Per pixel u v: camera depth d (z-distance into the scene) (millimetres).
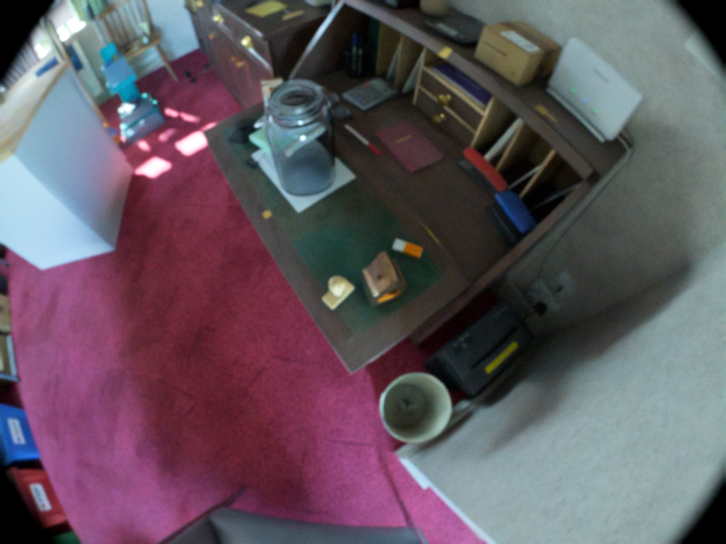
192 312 1361
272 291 1423
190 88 1972
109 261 1424
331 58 889
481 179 787
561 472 387
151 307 1353
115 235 1462
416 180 781
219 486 1081
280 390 1265
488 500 466
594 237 822
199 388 1237
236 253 1482
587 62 437
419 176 786
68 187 1028
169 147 1732
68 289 1341
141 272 1415
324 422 1228
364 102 863
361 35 864
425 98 836
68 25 1136
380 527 811
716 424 177
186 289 1400
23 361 1132
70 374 1169
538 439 551
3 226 894
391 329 641
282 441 1186
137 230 1502
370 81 904
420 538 725
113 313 1322
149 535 919
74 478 949
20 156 668
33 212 936
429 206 754
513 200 703
